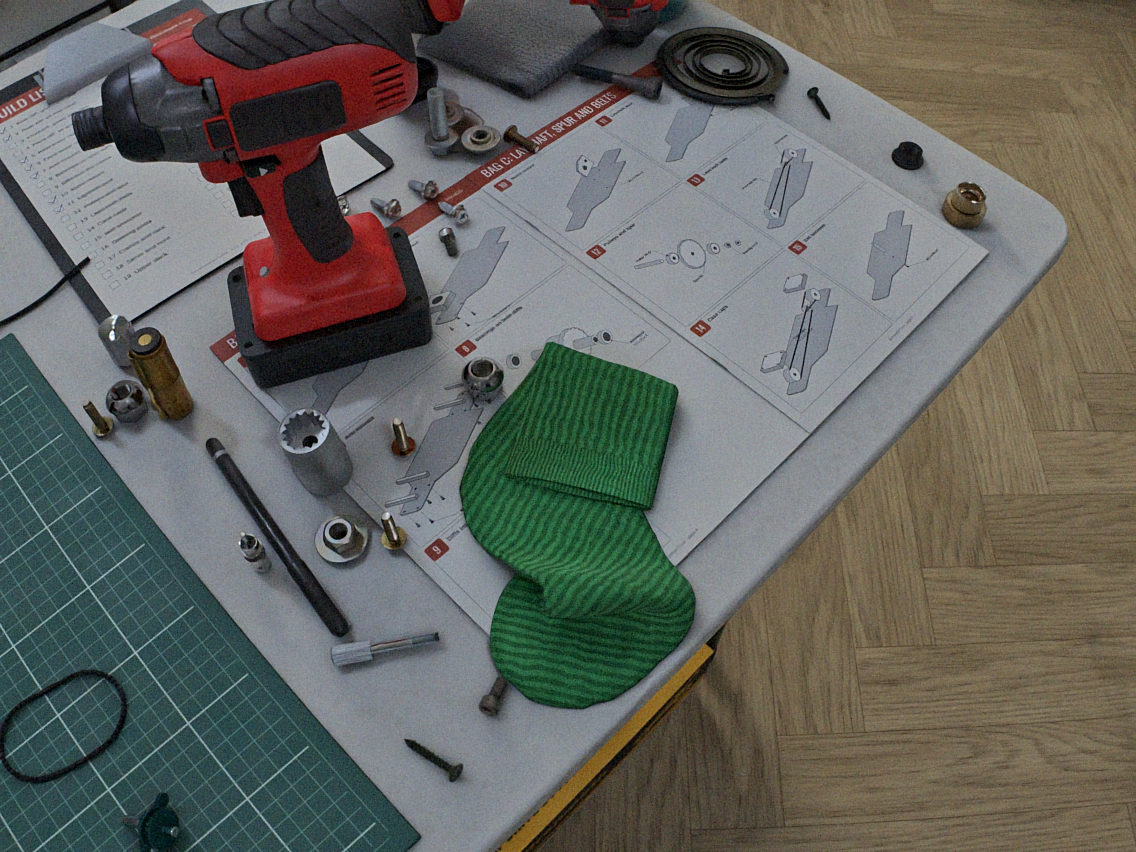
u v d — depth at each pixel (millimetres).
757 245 619
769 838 1109
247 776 430
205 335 575
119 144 399
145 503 510
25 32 1639
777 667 1229
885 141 686
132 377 557
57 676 452
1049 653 1239
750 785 1145
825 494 522
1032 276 617
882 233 629
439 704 455
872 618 1267
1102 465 1405
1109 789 1136
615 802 1132
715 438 538
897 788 1142
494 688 453
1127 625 1261
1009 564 1312
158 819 401
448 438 535
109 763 429
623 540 498
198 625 470
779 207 639
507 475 515
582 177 650
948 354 578
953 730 1182
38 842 407
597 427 530
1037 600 1282
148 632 467
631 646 468
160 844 401
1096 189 1752
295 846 413
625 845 1104
